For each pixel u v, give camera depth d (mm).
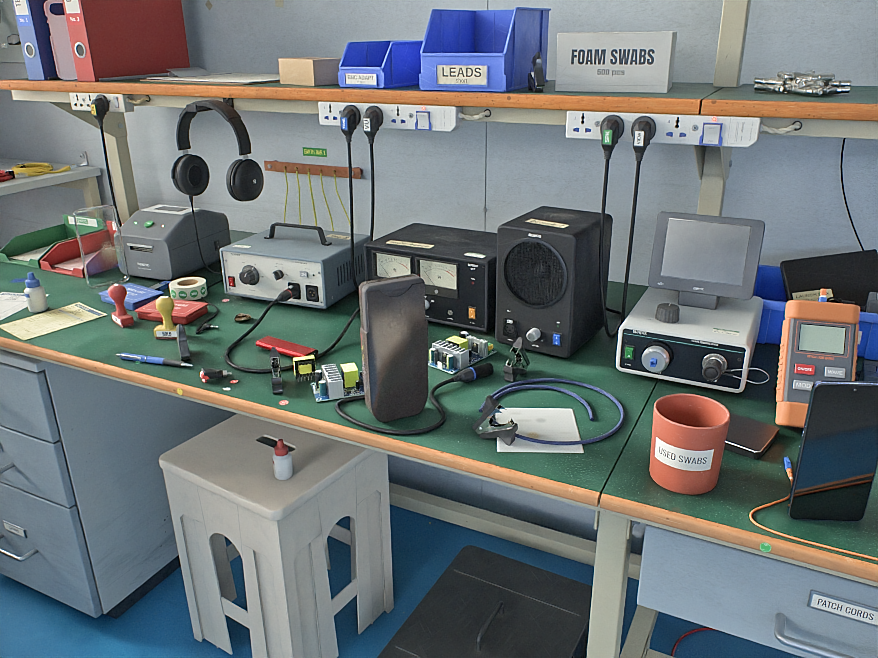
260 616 1352
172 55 1704
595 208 1491
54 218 2285
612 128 1038
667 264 1107
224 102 1393
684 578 839
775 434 898
